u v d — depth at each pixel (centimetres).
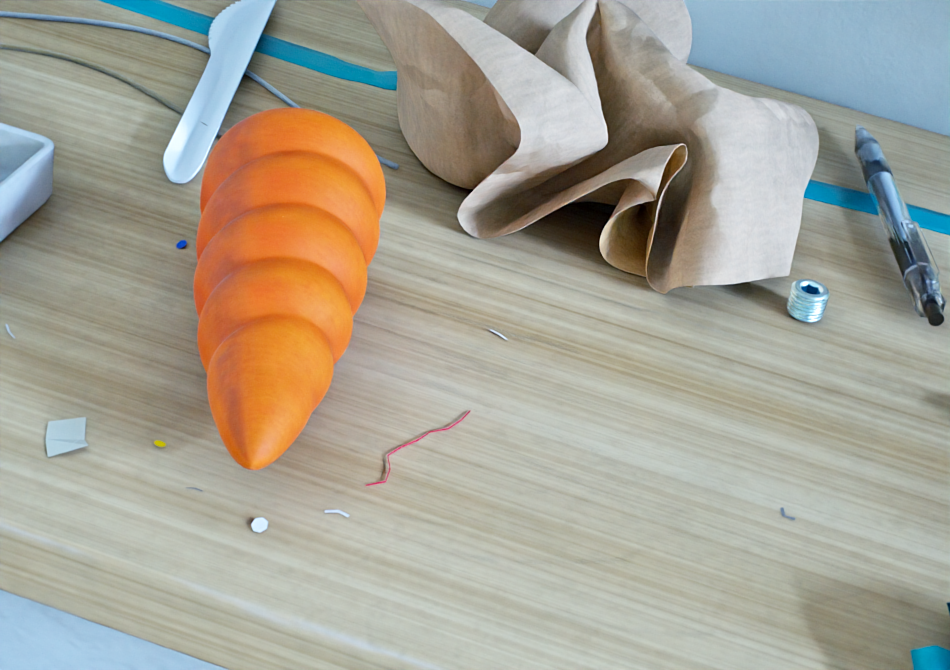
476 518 58.5
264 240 60.0
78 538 55.2
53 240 67.4
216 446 59.5
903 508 62.2
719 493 61.4
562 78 68.5
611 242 71.4
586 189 68.8
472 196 70.5
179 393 61.4
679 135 70.5
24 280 65.2
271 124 64.1
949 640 57.2
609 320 68.6
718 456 63.0
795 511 61.2
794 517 60.9
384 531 57.4
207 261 60.6
